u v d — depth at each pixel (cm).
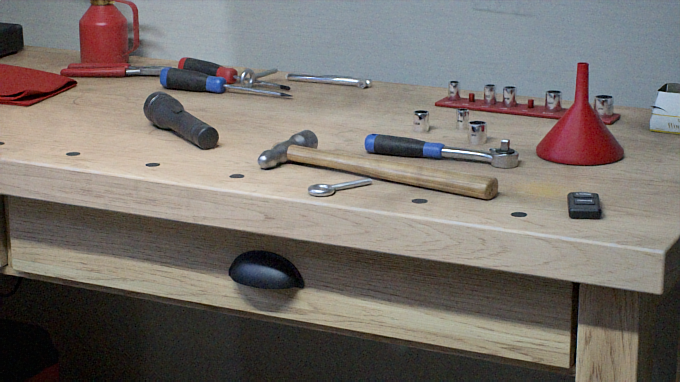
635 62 225.9
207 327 272.0
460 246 172.6
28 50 265.4
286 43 250.8
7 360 244.1
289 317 191.8
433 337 183.5
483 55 236.2
